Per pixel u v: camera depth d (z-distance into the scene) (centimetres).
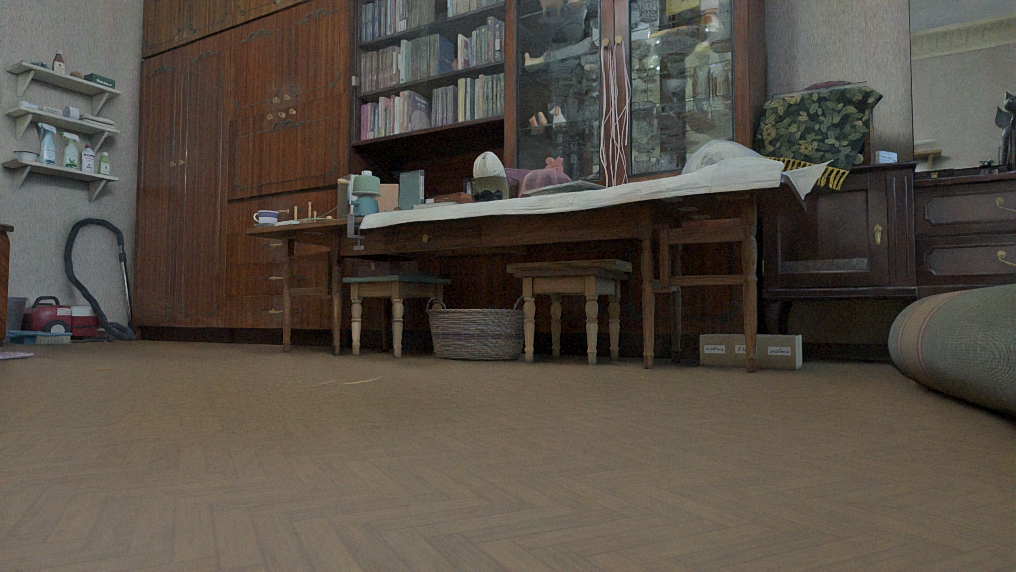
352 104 311.0
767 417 92.7
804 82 246.2
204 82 368.4
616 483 55.3
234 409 99.1
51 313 366.8
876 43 234.4
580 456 66.0
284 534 42.0
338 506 48.3
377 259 265.2
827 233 206.3
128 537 41.3
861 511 47.4
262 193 338.2
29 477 56.7
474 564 37.0
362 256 257.5
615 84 237.7
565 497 50.9
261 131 340.5
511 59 262.8
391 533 42.3
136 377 151.3
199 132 368.7
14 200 377.2
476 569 36.2
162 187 385.0
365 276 237.7
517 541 40.8
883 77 232.8
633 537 41.6
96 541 40.6
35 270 385.8
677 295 206.9
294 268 323.1
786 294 210.6
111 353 251.4
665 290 179.3
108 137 424.5
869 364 202.7
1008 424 87.1
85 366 184.7
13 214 376.6
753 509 47.8
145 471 59.0
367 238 238.0
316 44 322.3
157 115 391.2
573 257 244.6
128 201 434.9
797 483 55.4
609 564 37.0
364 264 237.8
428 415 93.6
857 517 46.0
